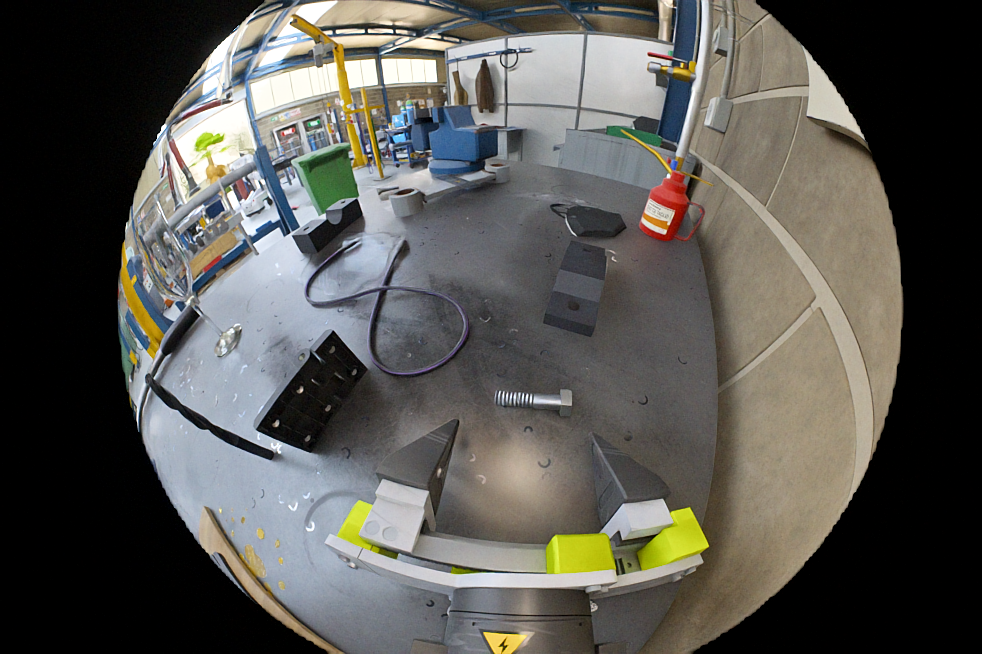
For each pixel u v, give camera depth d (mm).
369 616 55
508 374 192
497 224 379
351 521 67
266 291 264
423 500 76
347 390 168
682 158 411
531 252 319
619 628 54
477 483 132
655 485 84
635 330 224
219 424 122
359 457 137
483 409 170
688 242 368
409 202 395
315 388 139
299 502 103
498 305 247
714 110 354
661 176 634
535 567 59
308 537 86
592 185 560
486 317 236
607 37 1511
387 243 341
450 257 310
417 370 186
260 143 4807
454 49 2252
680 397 171
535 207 433
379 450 142
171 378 128
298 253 336
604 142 659
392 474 82
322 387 144
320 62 2057
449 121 528
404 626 55
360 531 58
